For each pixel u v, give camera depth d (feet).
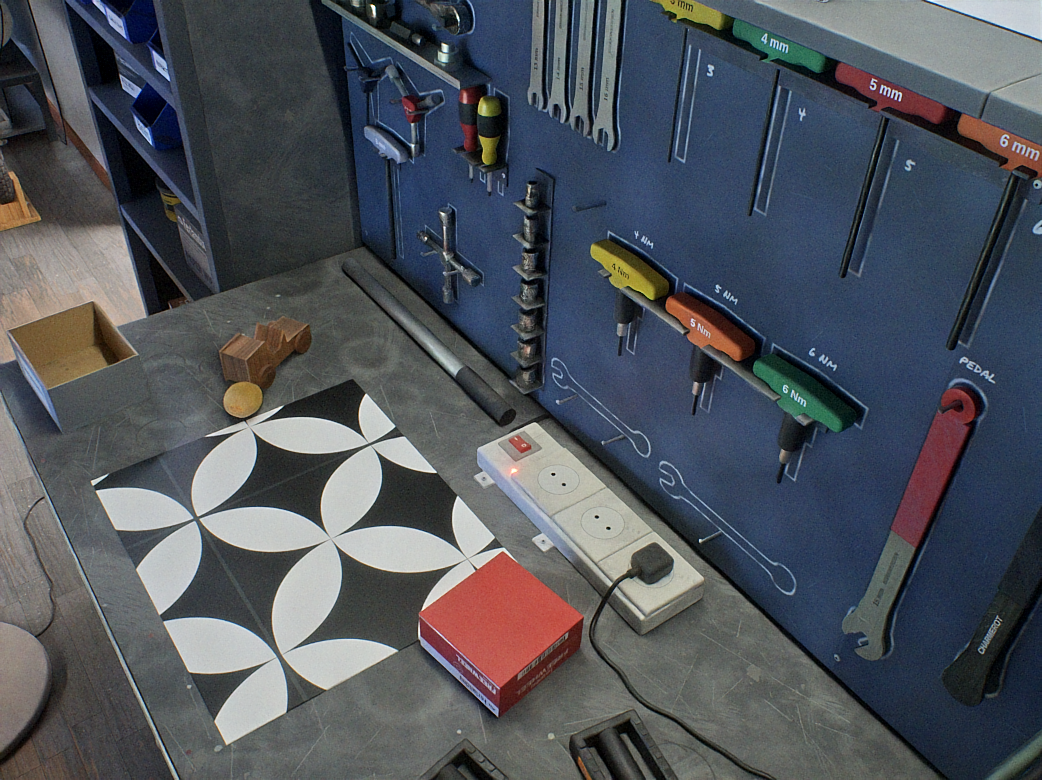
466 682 3.204
